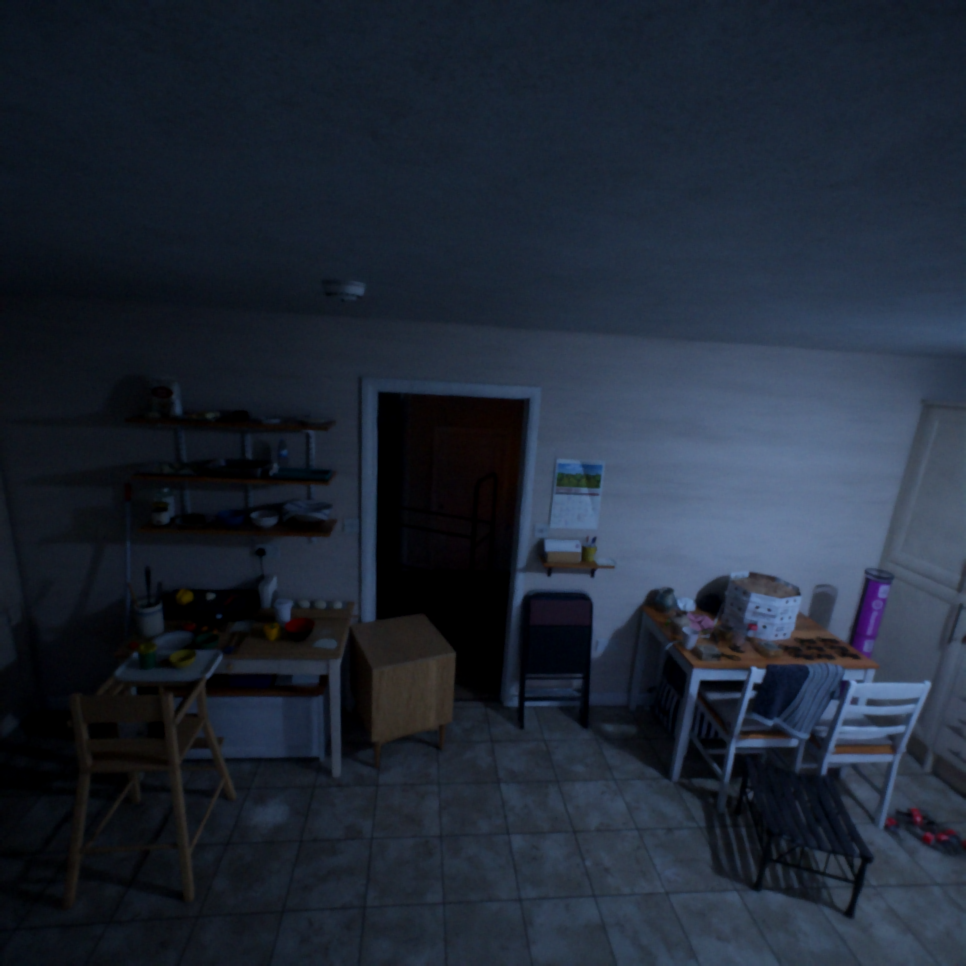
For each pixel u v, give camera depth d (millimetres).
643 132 415
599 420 3142
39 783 2769
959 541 3065
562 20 288
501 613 4912
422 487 5515
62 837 2482
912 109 361
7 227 977
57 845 2443
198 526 2865
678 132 411
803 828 2391
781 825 2379
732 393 3171
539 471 3191
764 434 3259
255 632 2833
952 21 273
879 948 2217
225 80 377
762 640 3114
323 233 848
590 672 3402
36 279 1903
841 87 338
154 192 674
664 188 539
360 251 983
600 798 2873
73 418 2873
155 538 3087
